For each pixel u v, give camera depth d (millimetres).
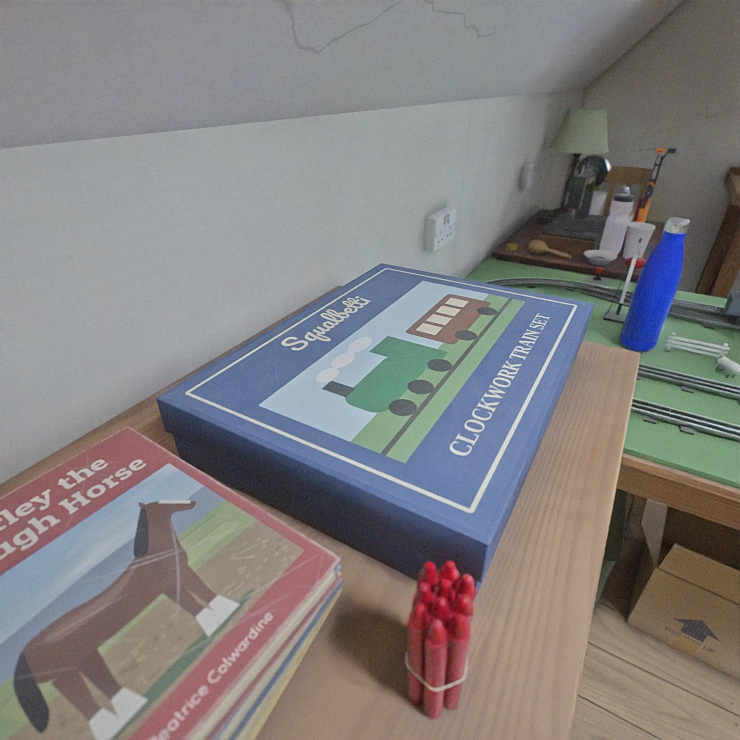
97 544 329
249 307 732
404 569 384
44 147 434
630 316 1099
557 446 522
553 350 536
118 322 546
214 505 359
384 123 925
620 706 1135
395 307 638
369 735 293
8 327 448
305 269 830
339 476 368
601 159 1871
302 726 297
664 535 1513
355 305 645
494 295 672
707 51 2305
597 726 1101
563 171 2723
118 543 330
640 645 1257
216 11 434
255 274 723
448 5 723
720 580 1073
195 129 565
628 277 1223
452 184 1315
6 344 451
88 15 356
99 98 430
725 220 2483
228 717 258
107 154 484
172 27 417
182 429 461
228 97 556
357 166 884
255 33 493
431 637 253
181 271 603
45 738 232
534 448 421
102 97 431
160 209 554
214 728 254
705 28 2272
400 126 982
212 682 254
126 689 251
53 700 247
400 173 1037
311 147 757
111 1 359
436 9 709
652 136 2567
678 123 2486
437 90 1022
